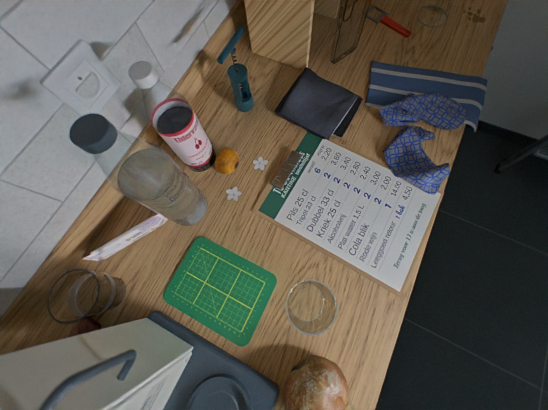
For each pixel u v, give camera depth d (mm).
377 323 437
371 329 435
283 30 543
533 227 1346
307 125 547
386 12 655
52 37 321
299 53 576
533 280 1267
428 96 554
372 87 586
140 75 321
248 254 484
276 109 564
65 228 450
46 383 207
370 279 457
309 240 484
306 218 497
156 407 349
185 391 394
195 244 493
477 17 639
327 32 650
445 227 1367
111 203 509
